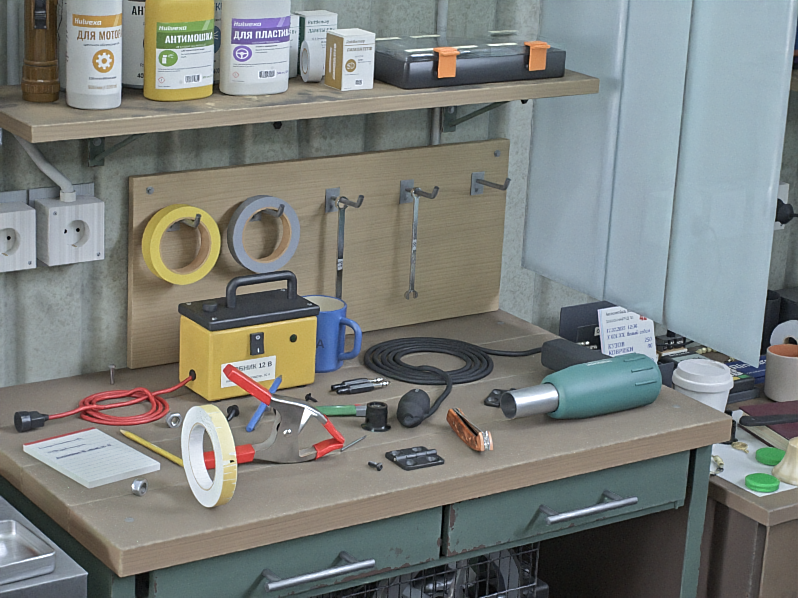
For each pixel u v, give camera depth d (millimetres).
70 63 2425
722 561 2854
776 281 3504
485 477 2488
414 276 2975
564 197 3166
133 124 2412
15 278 2662
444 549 2521
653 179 3283
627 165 3224
